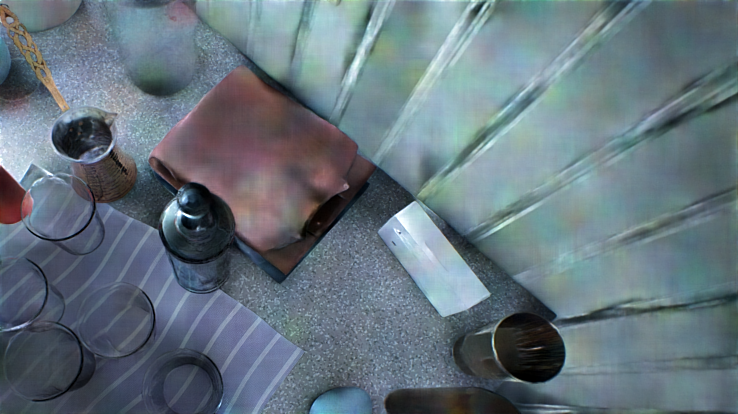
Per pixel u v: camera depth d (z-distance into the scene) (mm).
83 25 606
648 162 329
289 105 512
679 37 266
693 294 378
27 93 578
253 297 515
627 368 499
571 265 451
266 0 499
